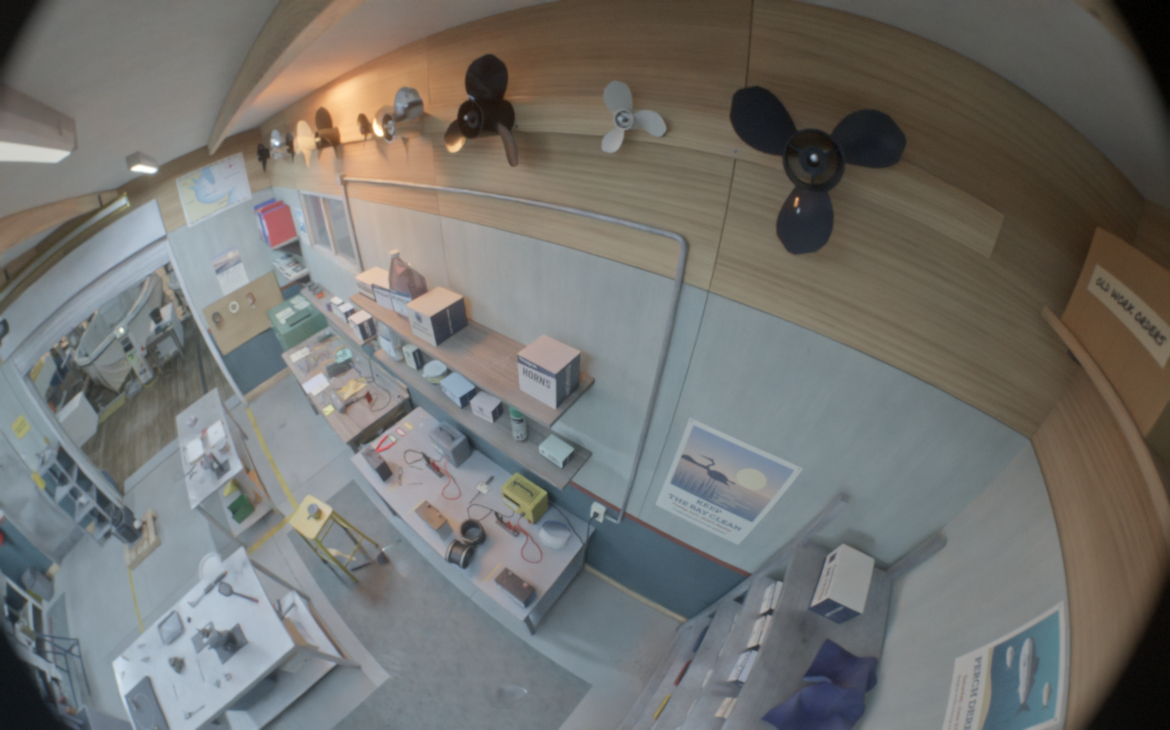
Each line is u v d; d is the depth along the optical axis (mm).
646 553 1699
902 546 773
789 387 834
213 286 2575
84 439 1884
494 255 1238
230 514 2002
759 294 775
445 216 1297
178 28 178
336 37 643
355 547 2077
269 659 895
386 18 608
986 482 518
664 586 1807
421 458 2152
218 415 2224
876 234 546
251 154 2432
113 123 286
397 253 1370
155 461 2269
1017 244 327
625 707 1504
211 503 2174
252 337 3179
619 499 1562
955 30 192
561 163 904
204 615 904
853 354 689
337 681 1381
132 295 4745
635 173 805
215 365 3778
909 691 356
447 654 1732
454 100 981
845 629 676
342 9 275
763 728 496
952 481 598
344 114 1374
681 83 628
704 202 747
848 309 655
